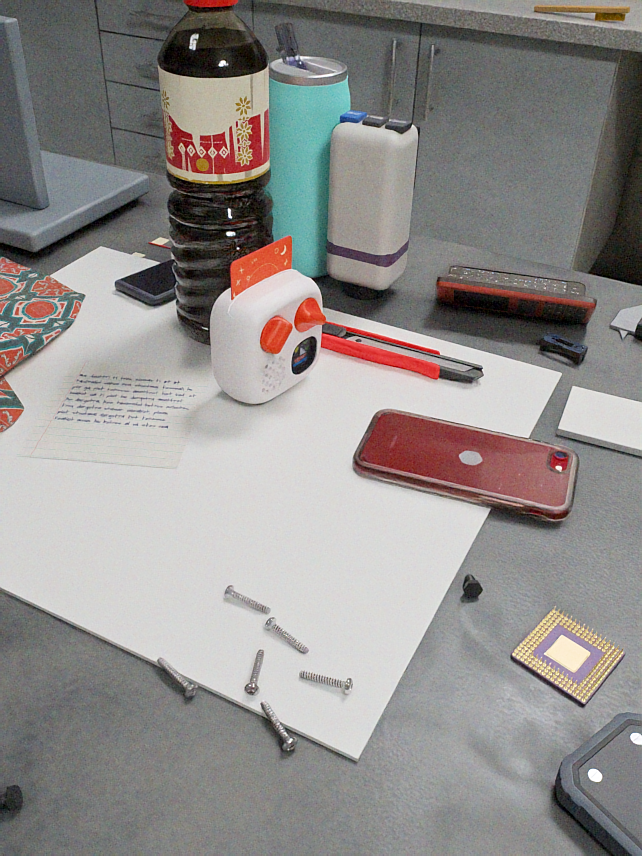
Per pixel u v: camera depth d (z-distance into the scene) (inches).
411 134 26.55
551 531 20.50
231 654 17.20
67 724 15.95
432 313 29.01
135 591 18.48
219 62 21.54
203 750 15.59
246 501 20.92
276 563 19.26
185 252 24.94
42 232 30.96
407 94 79.00
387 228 27.47
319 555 19.50
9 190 32.37
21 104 29.83
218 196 23.55
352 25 77.94
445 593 18.68
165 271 30.05
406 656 17.27
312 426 23.46
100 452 22.27
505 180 79.03
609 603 18.70
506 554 19.84
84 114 98.10
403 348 26.24
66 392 24.44
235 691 16.49
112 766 15.29
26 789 14.90
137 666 17.04
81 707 16.25
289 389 24.89
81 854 14.02
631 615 18.44
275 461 22.19
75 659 17.14
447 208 83.26
